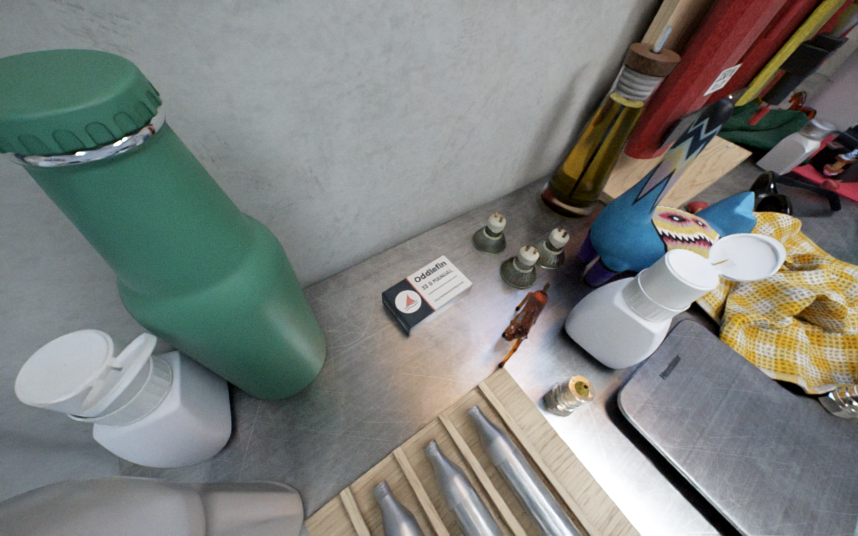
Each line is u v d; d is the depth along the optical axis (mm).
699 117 245
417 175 345
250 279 170
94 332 167
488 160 407
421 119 292
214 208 146
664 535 253
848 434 316
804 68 465
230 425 263
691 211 498
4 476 299
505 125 375
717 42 351
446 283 357
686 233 325
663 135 444
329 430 278
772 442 288
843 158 578
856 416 317
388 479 257
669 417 293
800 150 568
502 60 300
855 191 596
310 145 244
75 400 153
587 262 419
